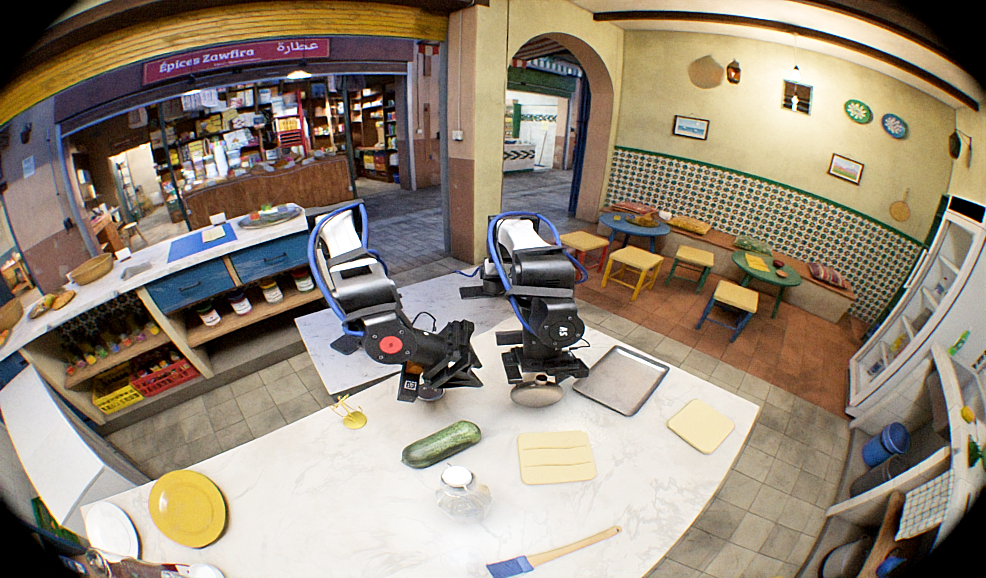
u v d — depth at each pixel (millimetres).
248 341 1651
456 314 935
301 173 3941
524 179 6306
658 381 645
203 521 274
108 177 3076
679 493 398
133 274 924
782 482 888
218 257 1160
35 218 1269
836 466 846
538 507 403
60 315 608
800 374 1526
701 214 2999
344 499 395
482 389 643
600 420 566
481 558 314
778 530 646
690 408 565
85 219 1994
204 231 1308
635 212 3114
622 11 1682
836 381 1406
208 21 649
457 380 471
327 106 5136
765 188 2357
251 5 719
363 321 353
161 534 204
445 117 2184
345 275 429
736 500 875
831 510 595
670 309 2230
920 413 607
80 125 1217
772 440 1133
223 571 190
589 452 494
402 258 2900
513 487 440
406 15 1349
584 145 3502
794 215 2261
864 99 1055
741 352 1774
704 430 509
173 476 331
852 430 1000
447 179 2559
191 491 324
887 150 1177
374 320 346
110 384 1083
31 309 572
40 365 523
